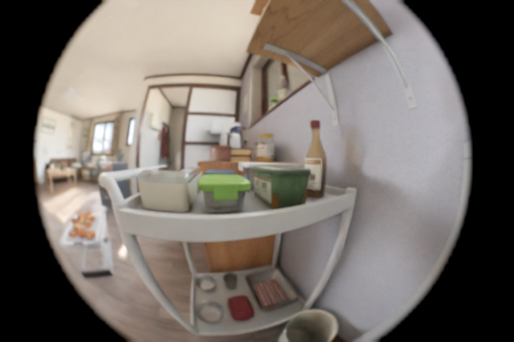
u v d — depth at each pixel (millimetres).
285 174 223
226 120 1911
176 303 287
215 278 488
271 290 411
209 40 1000
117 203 104
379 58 136
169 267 565
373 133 220
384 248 139
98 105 1391
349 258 231
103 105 1528
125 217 106
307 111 480
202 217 145
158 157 2353
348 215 246
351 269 207
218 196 192
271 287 440
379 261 135
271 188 234
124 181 1247
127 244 101
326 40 199
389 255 116
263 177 268
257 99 1390
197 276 467
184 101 2655
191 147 1756
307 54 279
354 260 212
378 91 180
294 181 235
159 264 554
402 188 137
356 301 118
